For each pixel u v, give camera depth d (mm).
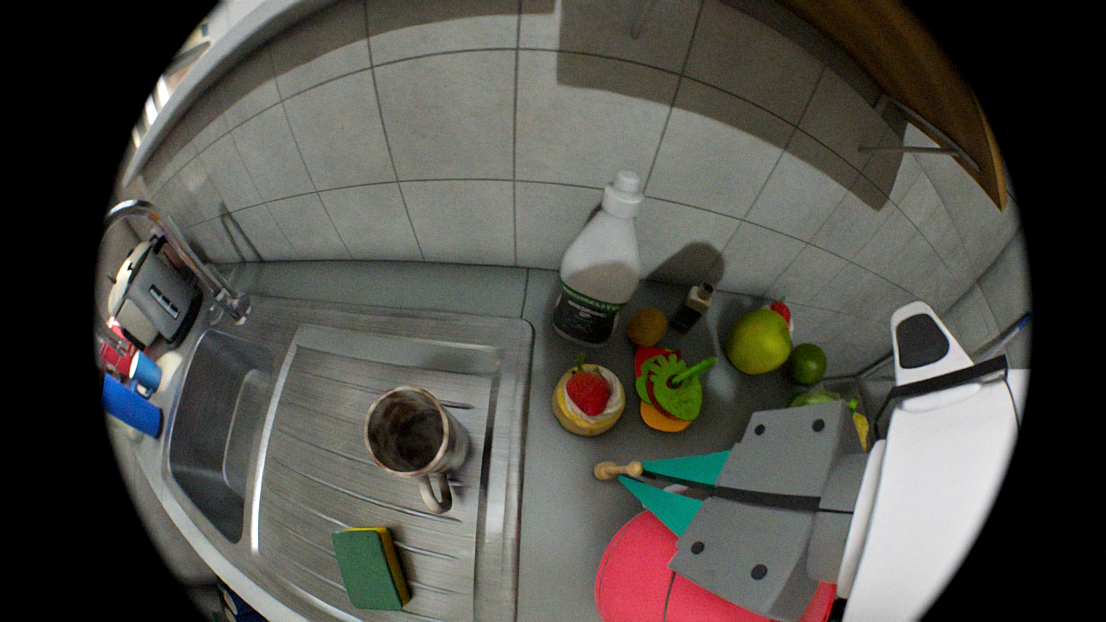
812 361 302
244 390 367
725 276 411
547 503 250
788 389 348
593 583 202
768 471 87
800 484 68
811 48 108
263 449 208
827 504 50
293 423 244
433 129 230
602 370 292
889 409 661
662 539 153
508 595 185
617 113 220
